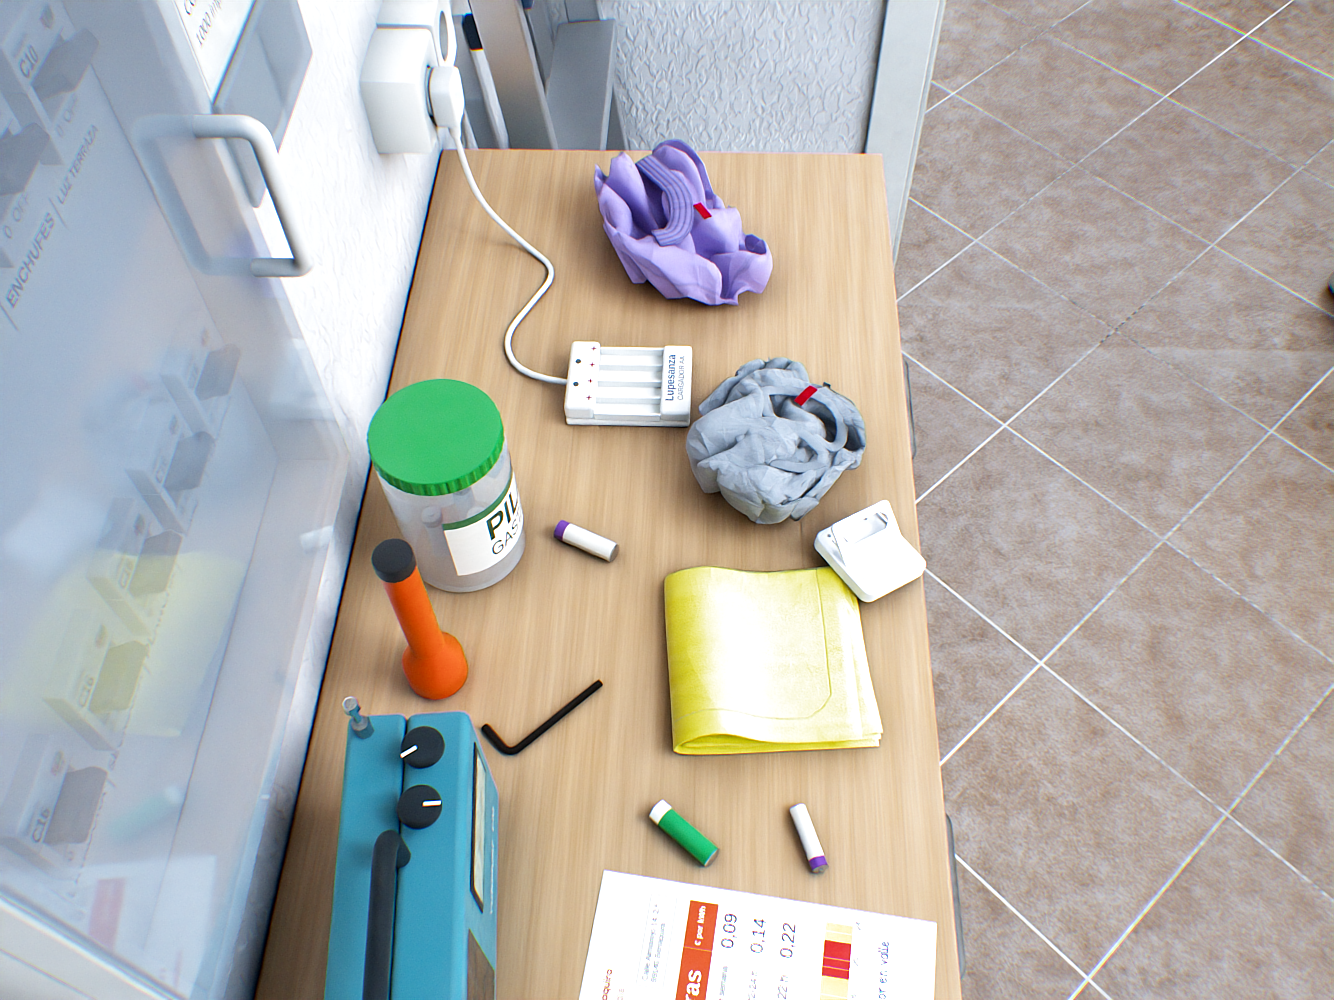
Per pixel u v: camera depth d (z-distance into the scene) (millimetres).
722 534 898
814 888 747
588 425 960
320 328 820
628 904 743
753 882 750
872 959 721
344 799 651
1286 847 1604
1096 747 1691
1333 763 1670
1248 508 1917
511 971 722
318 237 811
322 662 841
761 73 1671
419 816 627
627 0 1585
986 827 1629
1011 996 1504
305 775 796
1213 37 2627
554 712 819
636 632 853
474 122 1230
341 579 880
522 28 1109
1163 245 2260
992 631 1800
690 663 811
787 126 1743
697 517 908
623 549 893
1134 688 1742
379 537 903
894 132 1729
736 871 754
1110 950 1533
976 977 1518
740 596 851
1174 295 2186
